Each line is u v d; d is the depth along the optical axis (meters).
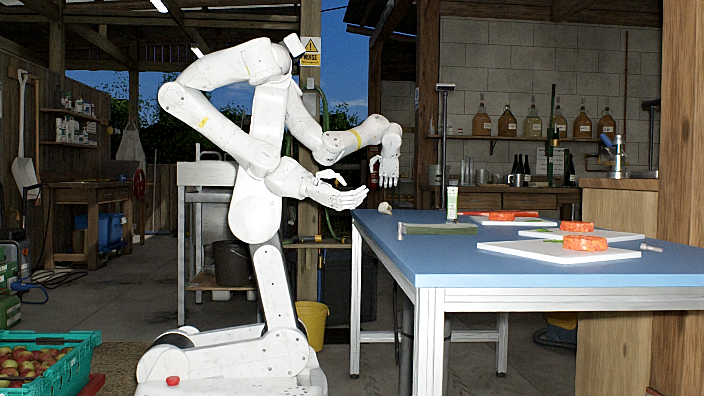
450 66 5.171
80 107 5.774
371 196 8.829
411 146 8.861
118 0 6.623
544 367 2.819
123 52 7.844
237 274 3.542
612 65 5.319
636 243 1.413
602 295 0.965
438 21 5.140
